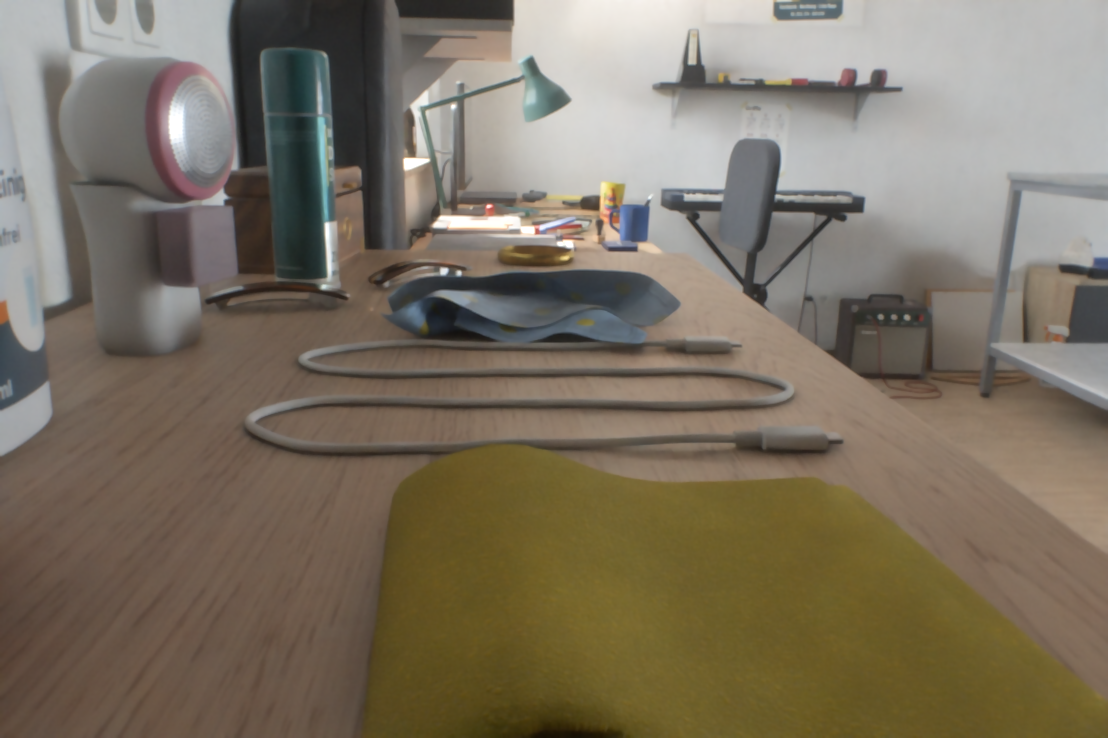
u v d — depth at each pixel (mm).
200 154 427
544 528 207
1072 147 3930
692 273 736
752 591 214
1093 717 173
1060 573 241
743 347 487
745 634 195
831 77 3794
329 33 943
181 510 271
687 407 376
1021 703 174
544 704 137
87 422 348
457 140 2731
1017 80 3840
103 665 193
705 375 430
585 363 448
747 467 314
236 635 205
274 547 248
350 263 757
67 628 207
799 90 3675
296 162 598
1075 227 4028
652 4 3677
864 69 3793
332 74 954
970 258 4041
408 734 142
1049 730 166
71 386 395
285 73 583
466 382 411
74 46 596
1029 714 170
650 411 374
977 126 3883
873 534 247
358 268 731
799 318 4073
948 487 299
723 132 3831
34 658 195
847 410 380
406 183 2538
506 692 141
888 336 3803
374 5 953
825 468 314
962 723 167
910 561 232
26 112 542
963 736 163
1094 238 4047
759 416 370
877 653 190
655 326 536
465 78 3715
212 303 551
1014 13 3765
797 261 4001
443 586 184
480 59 1982
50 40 570
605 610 178
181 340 460
